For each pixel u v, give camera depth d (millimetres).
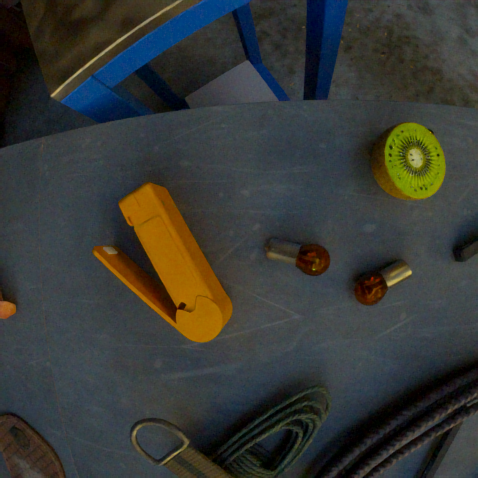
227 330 244
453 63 1021
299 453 211
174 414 253
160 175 255
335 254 229
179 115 252
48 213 278
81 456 276
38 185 281
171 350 253
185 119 251
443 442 194
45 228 279
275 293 237
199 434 249
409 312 217
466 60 1005
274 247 222
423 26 1042
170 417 254
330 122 229
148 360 257
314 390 216
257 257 240
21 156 288
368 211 224
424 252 215
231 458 218
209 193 247
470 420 200
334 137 229
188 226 250
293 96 1164
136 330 259
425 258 214
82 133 271
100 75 261
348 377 225
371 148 223
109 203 264
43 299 280
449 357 208
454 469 199
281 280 236
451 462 201
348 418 224
